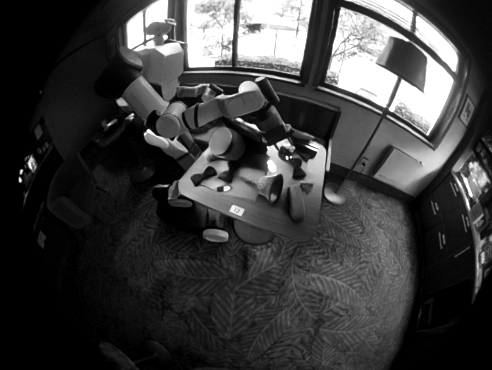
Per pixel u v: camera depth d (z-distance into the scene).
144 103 0.305
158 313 0.659
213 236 1.066
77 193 0.709
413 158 1.116
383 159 1.330
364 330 0.633
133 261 0.885
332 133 1.239
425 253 0.925
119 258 0.851
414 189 1.395
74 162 0.703
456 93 0.356
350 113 1.197
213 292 0.888
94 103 1.464
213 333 0.661
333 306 0.844
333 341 0.619
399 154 1.149
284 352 0.587
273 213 0.567
